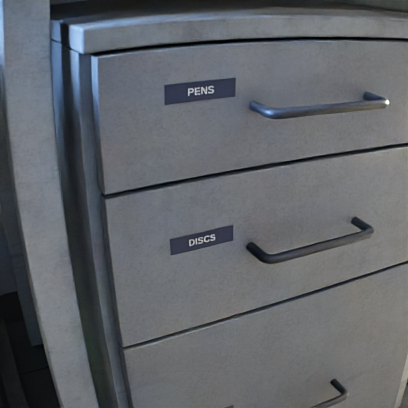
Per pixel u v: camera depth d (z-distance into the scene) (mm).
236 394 587
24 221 426
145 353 498
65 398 523
